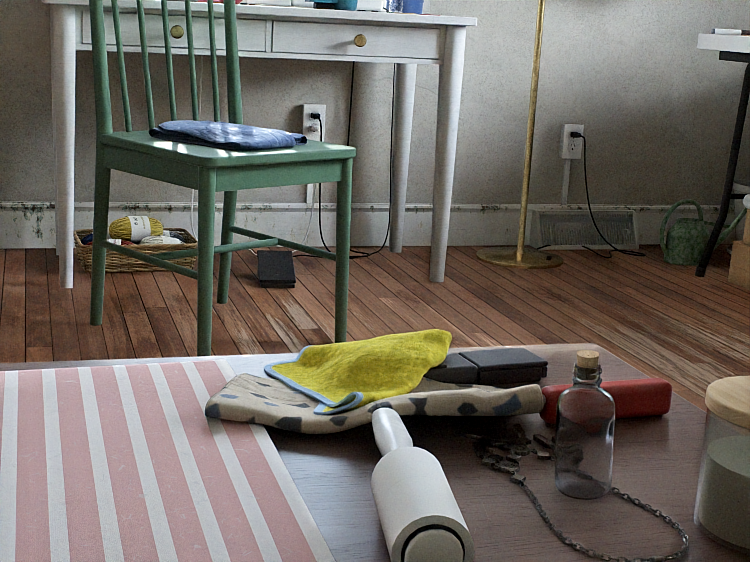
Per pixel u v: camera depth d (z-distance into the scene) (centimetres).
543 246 382.8
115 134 253.8
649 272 358.3
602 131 390.0
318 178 249.5
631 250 391.4
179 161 232.1
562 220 387.8
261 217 361.7
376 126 366.9
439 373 99.6
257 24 297.9
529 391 88.7
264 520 71.3
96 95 253.0
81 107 339.7
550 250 383.7
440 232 325.8
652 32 386.5
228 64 277.6
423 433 89.4
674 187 403.2
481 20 368.4
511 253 365.0
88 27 286.2
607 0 379.1
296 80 356.0
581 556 70.4
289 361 104.7
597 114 388.0
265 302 296.6
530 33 374.2
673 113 396.1
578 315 301.2
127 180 348.6
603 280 343.6
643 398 95.0
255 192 360.8
